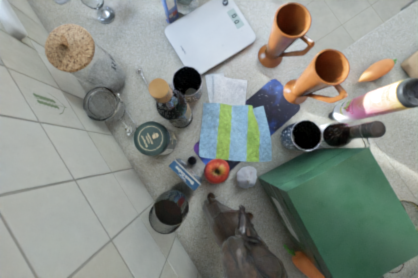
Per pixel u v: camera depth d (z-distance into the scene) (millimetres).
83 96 493
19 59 342
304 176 344
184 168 439
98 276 227
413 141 514
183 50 512
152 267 329
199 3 540
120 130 516
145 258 327
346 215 316
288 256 495
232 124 502
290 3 386
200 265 494
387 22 535
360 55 529
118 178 406
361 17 1487
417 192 505
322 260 317
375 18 1486
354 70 527
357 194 318
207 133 505
